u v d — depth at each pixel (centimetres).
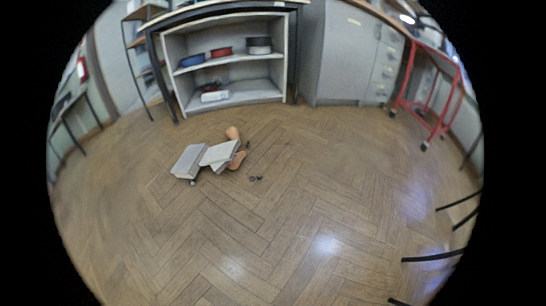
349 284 29.2
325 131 79.5
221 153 55.6
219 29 82.6
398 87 111.1
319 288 30.4
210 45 91.9
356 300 24.2
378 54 63.5
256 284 32.9
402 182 53.1
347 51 64.2
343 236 41.5
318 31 59.4
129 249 33.9
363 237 39.9
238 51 102.2
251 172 61.7
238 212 49.8
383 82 82.3
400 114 104.2
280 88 101.0
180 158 62.6
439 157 62.6
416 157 64.0
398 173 57.1
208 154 60.2
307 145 71.8
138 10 28.4
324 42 60.1
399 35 45.9
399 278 23.7
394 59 64.4
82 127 88.3
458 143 69.1
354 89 86.8
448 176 48.3
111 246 31.3
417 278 18.9
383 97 94.2
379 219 43.3
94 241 28.1
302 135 77.1
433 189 45.7
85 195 45.5
